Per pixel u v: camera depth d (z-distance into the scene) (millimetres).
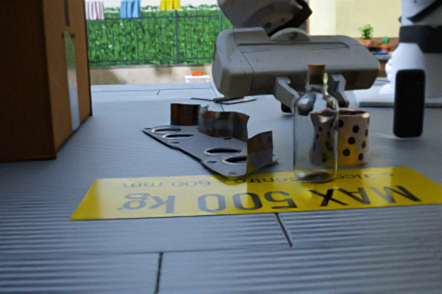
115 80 9050
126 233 326
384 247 292
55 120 565
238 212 360
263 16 598
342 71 559
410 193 392
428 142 585
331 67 555
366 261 274
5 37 508
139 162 522
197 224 340
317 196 392
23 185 444
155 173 476
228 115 622
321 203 375
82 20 812
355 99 1025
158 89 1344
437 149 547
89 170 493
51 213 367
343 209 361
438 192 391
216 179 449
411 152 536
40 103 526
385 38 4427
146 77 9071
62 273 269
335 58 570
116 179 456
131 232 328
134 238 317
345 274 260
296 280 255
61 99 606
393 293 238
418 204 366
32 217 359
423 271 259
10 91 520
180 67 9069
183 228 333
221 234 321
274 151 559
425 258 275
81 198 403
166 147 594
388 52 4460
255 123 752
